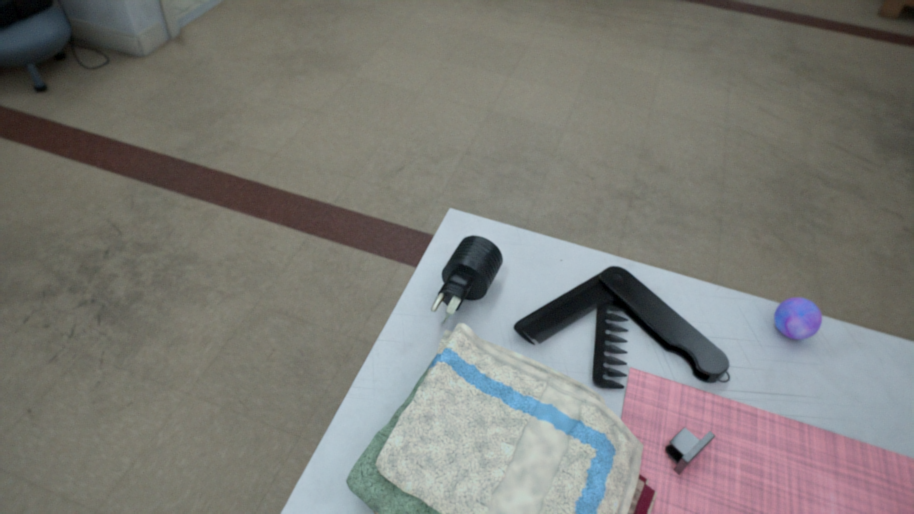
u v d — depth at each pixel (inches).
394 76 100.93
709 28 121.76
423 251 73.02
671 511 16.39
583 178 84.99
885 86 109.51
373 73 101.16
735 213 81.77
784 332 20.56
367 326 64.70
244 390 58.45
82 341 61.13
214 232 73.00
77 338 61.34
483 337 20.16
